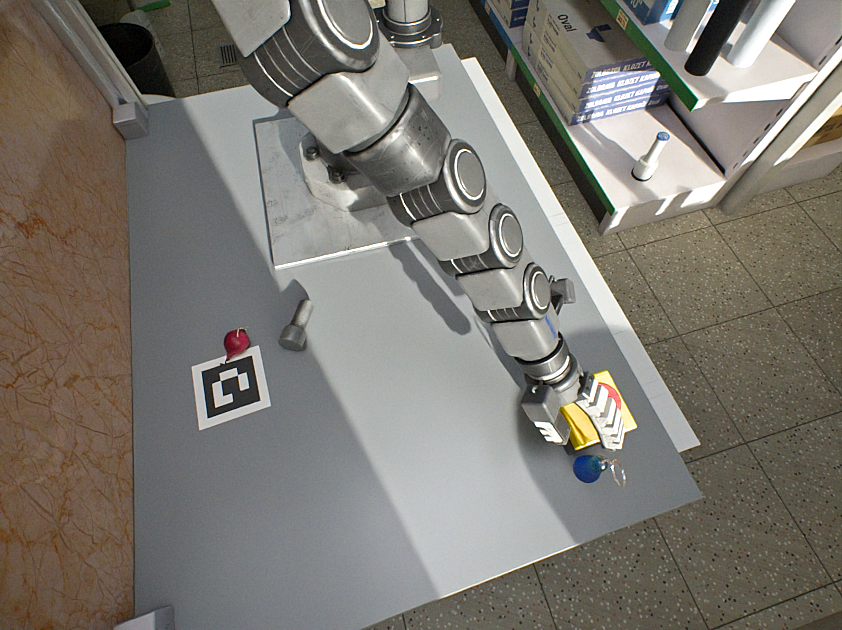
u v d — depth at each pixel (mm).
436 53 858
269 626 449
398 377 565
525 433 533
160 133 761
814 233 1558
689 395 1299
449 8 2167
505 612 1063
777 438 1245
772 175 1434
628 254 1522
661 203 1484
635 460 519
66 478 417
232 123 772
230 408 547
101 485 459
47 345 441
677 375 1327
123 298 601
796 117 1278
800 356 1354
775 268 1494
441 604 1070
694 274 1485
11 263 427
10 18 543
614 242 1544
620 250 1530
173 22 2114
